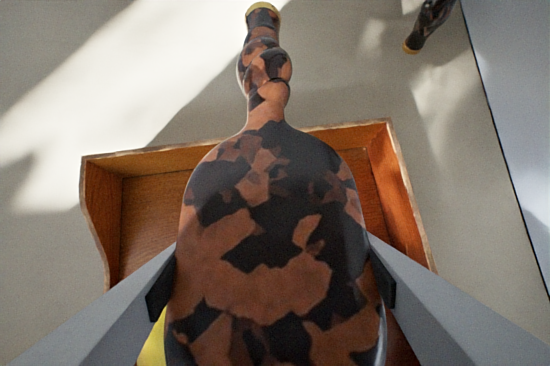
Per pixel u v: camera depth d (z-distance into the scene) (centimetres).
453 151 32.4
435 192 30.9
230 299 7.9
